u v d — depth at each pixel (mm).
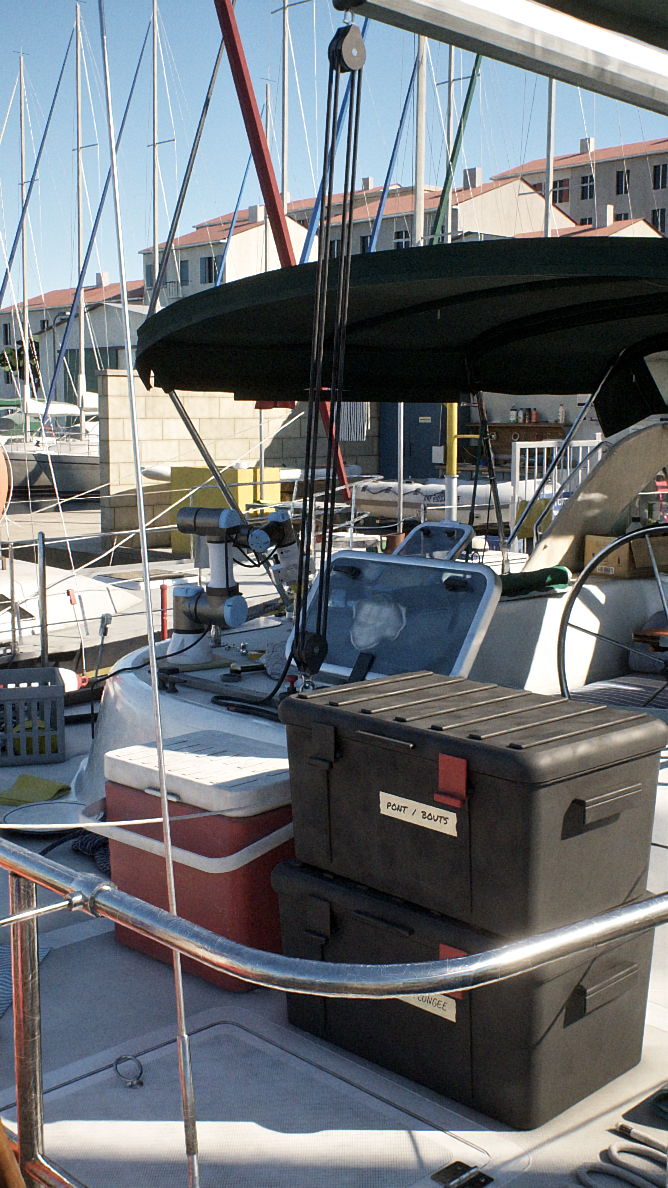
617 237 2690
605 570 5758
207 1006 2327
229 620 3608
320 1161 1844
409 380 4956
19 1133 1276
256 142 9877
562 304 4452
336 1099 2010
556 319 4795
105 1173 1814
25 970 1251
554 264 2800
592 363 5764
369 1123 1942
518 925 1882
